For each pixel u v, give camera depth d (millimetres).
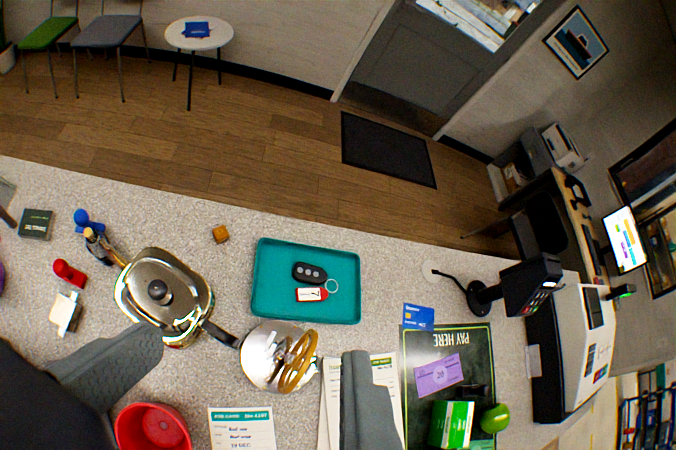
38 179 331
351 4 1482
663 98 1234
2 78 857
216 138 1613
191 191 1403
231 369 388
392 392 465
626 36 1193
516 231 1745
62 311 269
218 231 464
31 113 1007
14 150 879
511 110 2202
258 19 1539
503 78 1911
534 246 1781
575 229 1719
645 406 1974
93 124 1251
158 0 1243
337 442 384
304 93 2132
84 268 336
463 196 2405
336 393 427
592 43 1389
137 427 257
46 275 290
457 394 526
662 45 1050
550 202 1453
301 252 529
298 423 387
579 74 1690
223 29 1378
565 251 2263
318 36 1695
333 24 1615
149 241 414
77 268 329
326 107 2158
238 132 1702
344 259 561
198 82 1743
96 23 1032
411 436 444
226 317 423
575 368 525
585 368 513
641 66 1364
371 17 1566
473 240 2202
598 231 1944
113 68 1462
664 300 1175
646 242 3942
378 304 552
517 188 2606
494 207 2573
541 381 600
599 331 570
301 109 2032
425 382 511
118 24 1106
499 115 2273
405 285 599
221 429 332
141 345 89
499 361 616
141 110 1451
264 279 476
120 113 1371
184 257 433
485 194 2596
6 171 284
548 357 608
